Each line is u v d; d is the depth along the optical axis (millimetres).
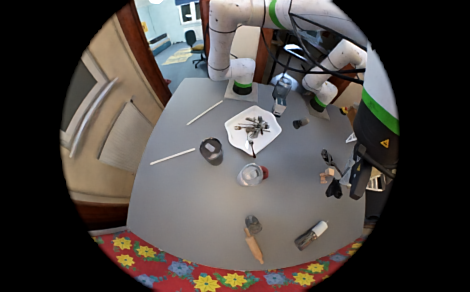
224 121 665
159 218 401
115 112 756
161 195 459
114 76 611
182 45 3446
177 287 117
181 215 422
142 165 525
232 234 389
